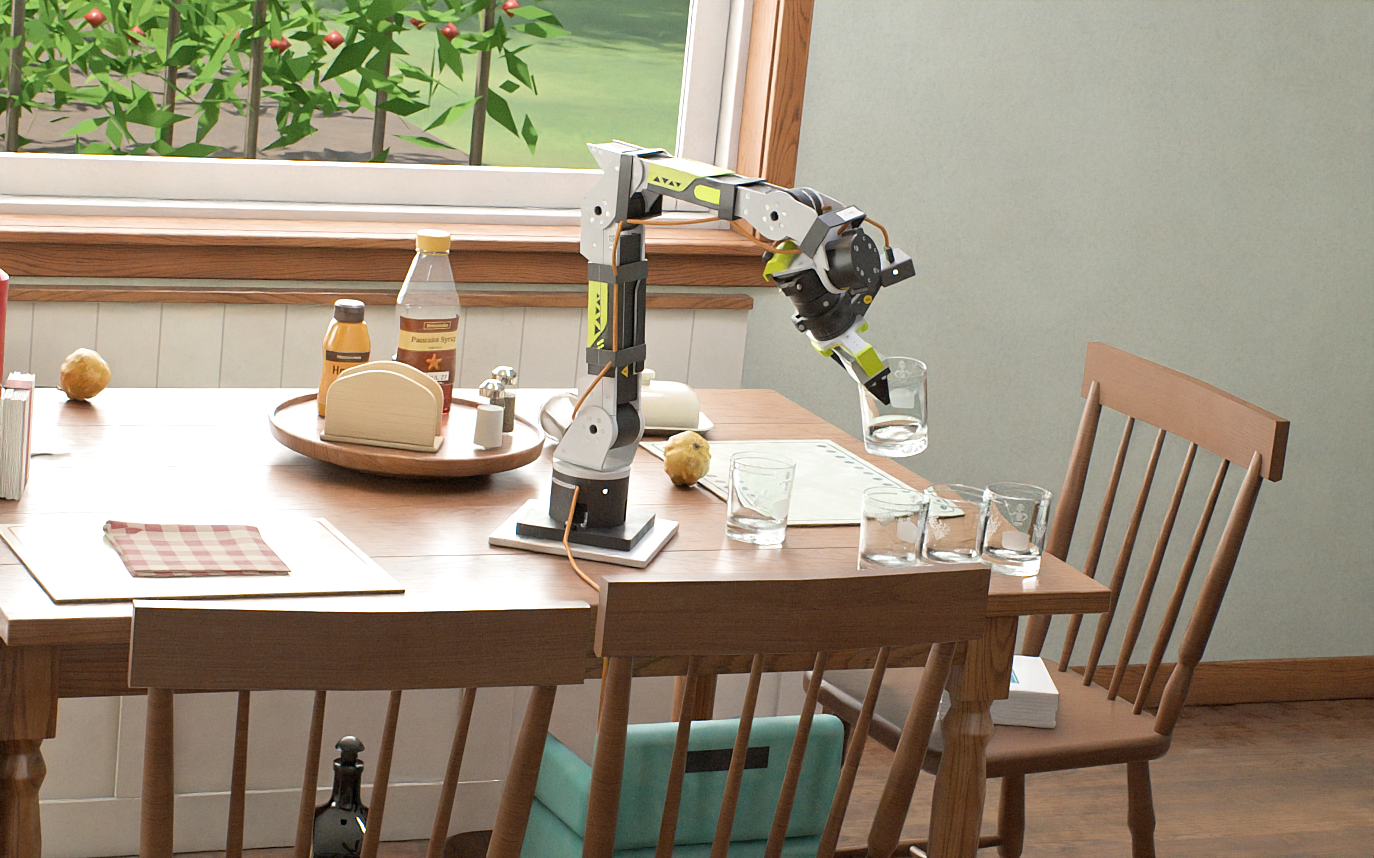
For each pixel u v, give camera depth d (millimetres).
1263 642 6370
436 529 4156
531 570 4026
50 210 5341
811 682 3662
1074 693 4801
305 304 5428
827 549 4248
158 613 3270
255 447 4446
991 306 5955
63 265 5265
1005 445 6038
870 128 5773
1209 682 6329
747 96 5749
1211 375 6173
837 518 4378
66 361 4569
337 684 3333
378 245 5438
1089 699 4781
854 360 3935
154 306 5330
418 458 4289
